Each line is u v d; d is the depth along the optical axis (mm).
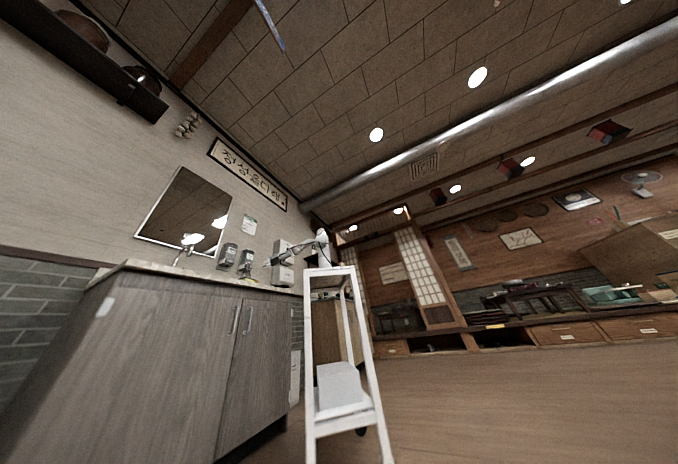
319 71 1613
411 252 3063
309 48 1476
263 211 2127
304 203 2976
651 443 581
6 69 814
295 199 3015
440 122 2182
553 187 3628
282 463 729
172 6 1215
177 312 713
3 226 679
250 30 1351
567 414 784
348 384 685
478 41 1568
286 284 1855
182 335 702
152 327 635
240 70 1542
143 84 1172
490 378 1309
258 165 2348
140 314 620
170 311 695
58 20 876
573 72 1724
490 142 2537
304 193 2982
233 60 1482
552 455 588
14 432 425
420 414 953
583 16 1511
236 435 744
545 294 2104
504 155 2715
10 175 729
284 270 1891
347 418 588
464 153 2655
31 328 659
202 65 1485
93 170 952
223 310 877
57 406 438
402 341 2549
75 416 454
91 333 518
